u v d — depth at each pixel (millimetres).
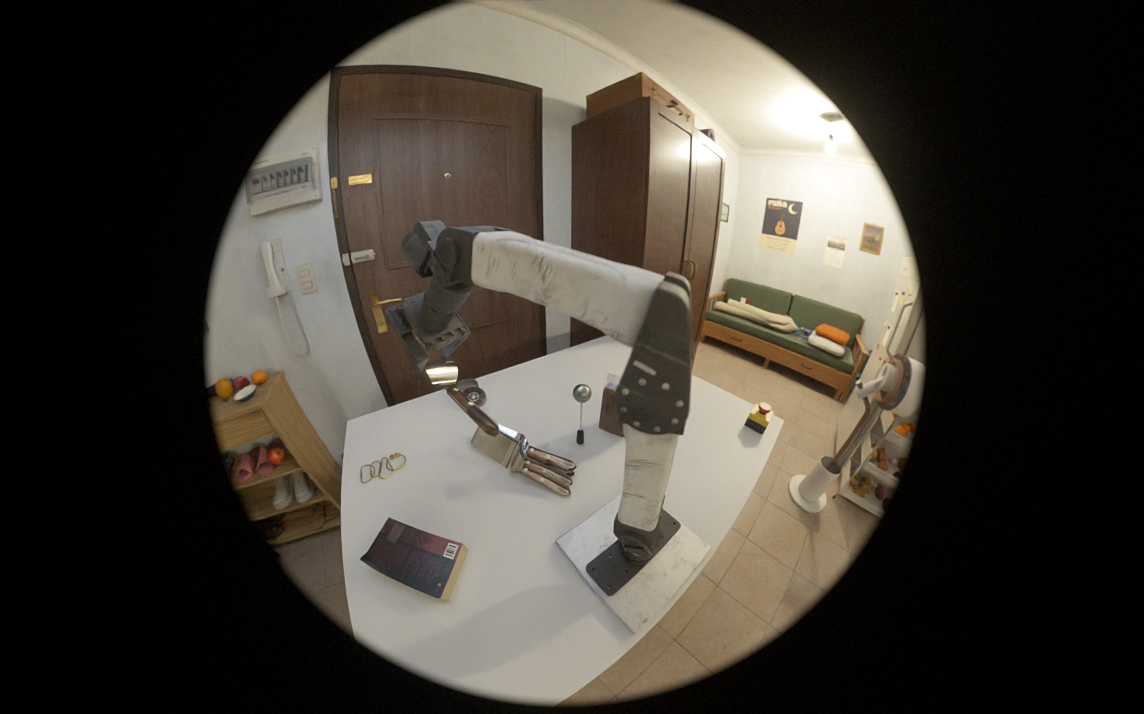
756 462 529
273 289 592
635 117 826
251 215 453
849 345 1868
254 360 627
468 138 881
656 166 899
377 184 748
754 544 833
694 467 545
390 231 860
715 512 428
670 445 212
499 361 1438
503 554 373
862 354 1437
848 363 1576
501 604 289
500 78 811
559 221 1333
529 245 215
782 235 2340
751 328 2381
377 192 761
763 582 656
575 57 930
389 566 289
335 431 954
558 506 472
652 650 519
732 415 706
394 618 230
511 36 716
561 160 1185
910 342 650
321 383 860
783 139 1673
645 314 175
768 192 2292
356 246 796
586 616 275
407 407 746
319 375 846
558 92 993
